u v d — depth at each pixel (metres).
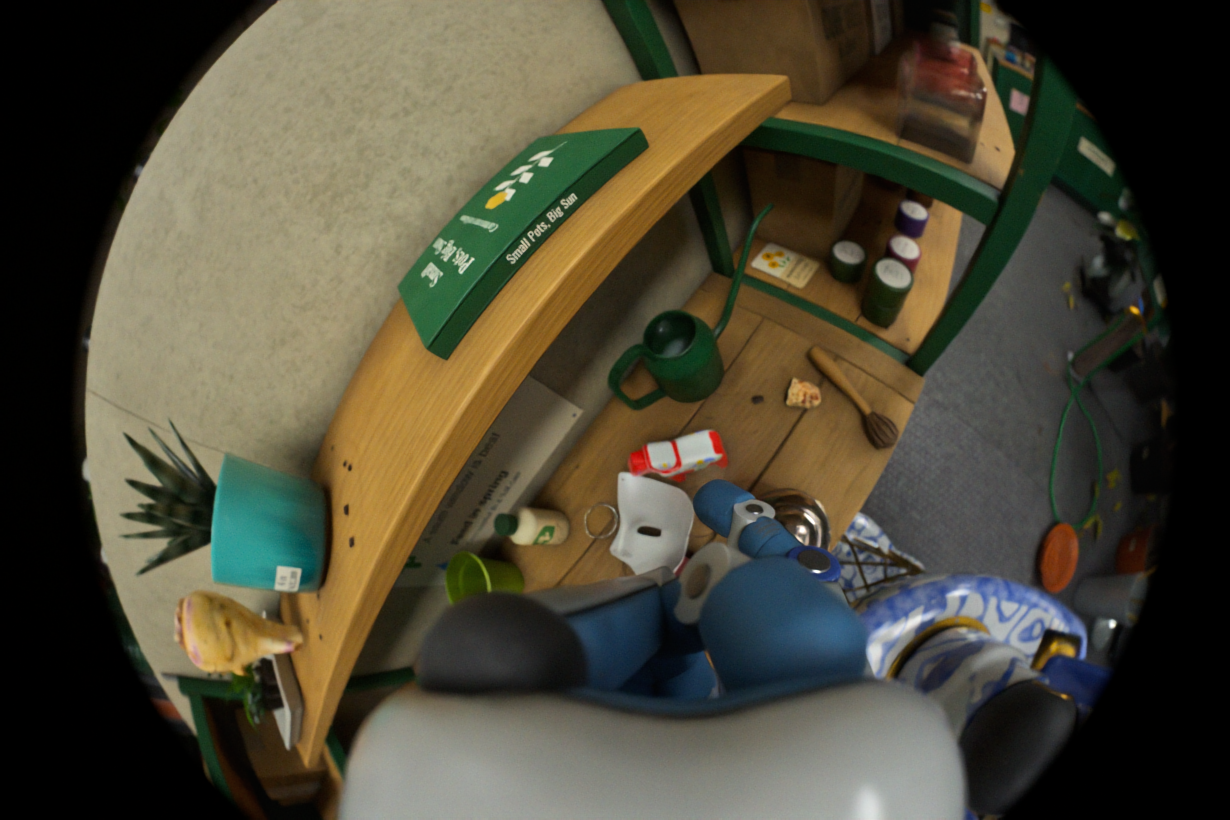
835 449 0.392
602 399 0.564
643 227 0.156
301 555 0.143
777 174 0.403
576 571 0.489
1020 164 0.065
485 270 0.146
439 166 0.200
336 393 0.238
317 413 0.228
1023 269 0.789
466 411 0.143
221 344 0.124
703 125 0.148
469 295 0.148
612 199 0.149
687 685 0.057
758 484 0.424
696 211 0.450
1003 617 0.146
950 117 0.140
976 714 0.070
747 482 0.432
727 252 0.525
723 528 0.113
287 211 0.127
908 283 0.333
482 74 0.164
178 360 0.089
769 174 0.414
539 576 0.512
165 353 0.075
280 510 0.137
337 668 0.141
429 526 0.412
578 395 0.513
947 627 0.183
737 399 0.477
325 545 0.164
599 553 0.485
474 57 0.147
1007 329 0.827
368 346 0.244
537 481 0.557
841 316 0.463
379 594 0.151
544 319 0.148
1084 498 0.401
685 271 0.530
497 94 0.187
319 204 0.145
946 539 0.793
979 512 0.746
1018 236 0.109
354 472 0.178
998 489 0.721
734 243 0.587
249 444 0.174
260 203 0.104
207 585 0.135
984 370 0.871
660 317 0.437
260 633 0.122
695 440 0.394
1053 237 0.632
